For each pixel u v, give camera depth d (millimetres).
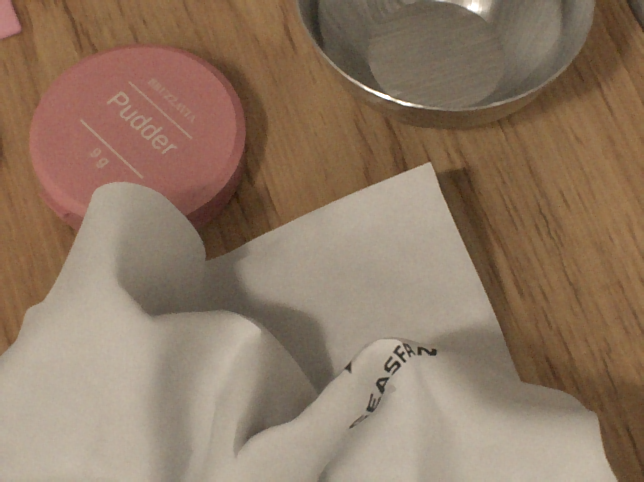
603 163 513
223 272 490
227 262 493
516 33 526
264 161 513
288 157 513
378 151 515
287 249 481
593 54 533
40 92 525
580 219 504
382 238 478
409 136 517
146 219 434
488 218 503
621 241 500
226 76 528
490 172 511
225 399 427
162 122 499
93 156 493
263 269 482
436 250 475
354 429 429
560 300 490
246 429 419
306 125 519
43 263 495
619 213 505
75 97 504
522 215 504
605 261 497
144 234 432
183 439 438
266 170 511
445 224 474
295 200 506
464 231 501
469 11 536
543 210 505
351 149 515
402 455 438
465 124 487
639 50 534
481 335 474
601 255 498
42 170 492
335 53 511
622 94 526
